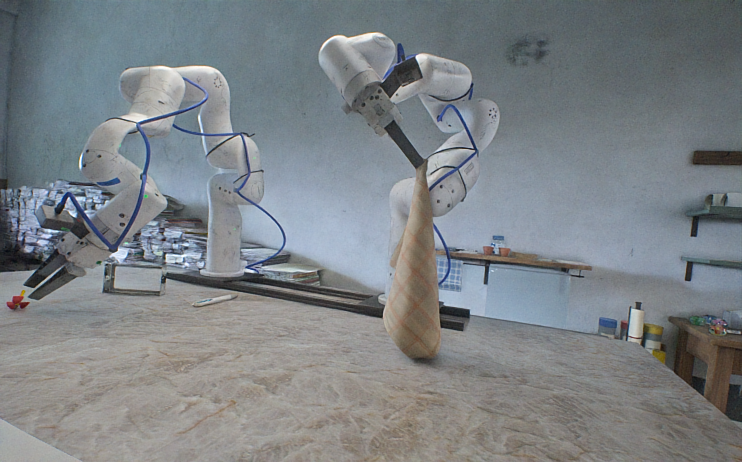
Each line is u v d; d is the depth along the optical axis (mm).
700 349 1652
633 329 1739
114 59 3485
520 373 551
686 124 1836
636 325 1729
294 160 2731
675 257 1868
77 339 541
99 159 651
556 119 2061
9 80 4212
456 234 2290
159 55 3251
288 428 358
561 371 573
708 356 1581
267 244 2844
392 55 687
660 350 1892
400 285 583
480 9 2202
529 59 2106
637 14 1902
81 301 749
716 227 1801
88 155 654
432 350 570
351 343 628
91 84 3626
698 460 356
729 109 1769
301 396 425
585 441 377
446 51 2285
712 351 1523
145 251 2885
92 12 3601
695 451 372
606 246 1983
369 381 481
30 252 3511
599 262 1997
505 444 360
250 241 2906
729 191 1778
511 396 469
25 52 4085
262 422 364
